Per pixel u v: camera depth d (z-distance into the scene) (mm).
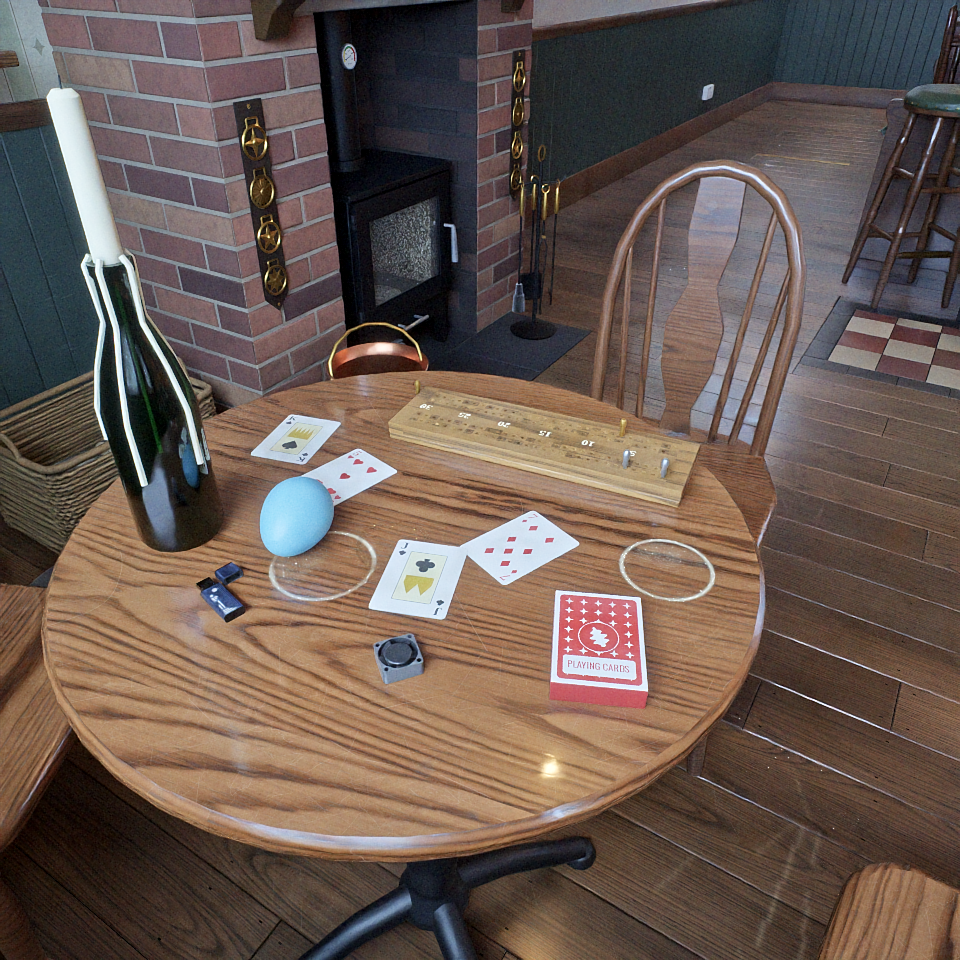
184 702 533
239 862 1195
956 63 4259
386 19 2436
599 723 519
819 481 2055
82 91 1788
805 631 1602
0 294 1840
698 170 1213
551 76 3723
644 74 4655
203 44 1543
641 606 586
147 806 1273
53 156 1849
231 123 1655
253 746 504
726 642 580
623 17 4142
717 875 1180
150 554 663
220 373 2030
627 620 573
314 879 1173
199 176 1722
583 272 3388
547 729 515
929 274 3365
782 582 1726
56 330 1983
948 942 686
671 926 1119
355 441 817
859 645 1571
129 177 1845
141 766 492
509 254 2877
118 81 1707
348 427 841
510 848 1113
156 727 516
